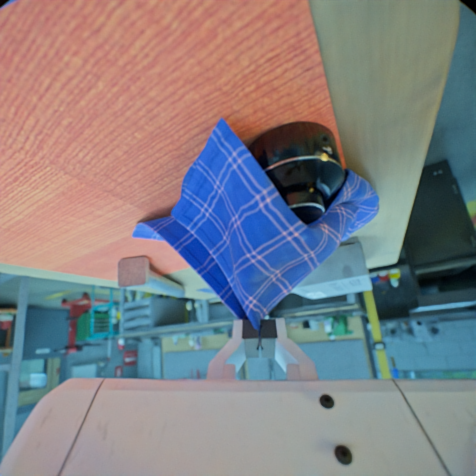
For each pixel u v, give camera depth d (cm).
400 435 8.3
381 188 17.4
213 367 12.1
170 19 7.0
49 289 379.2
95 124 10.2
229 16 7.1
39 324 522.3
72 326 419.5
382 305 423.7
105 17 6.8
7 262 24.1
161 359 310.4
